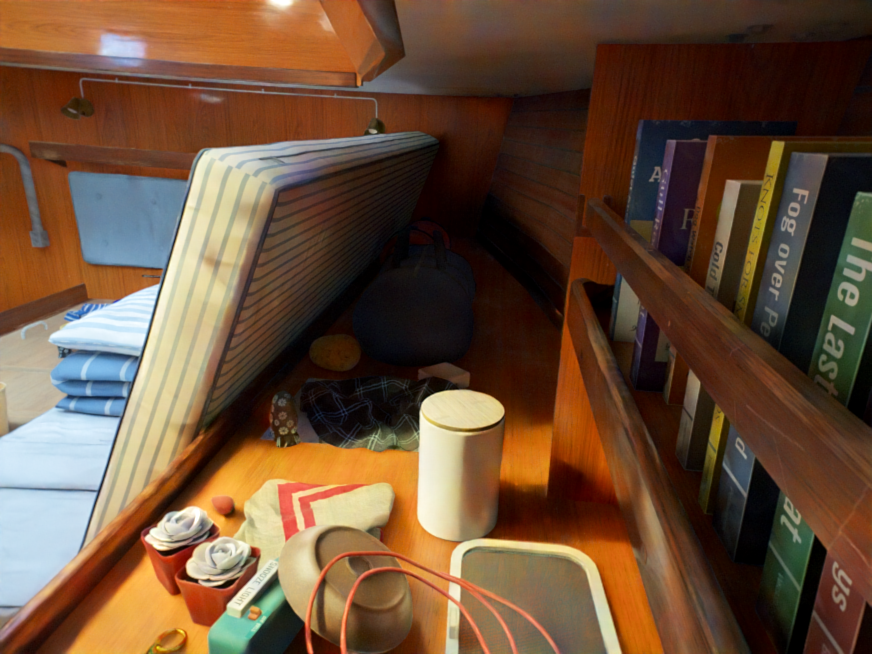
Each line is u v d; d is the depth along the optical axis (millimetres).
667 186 453
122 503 929
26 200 2795
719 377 249
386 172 1463
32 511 1215
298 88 2520
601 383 465
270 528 723
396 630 576
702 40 681
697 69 645
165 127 2628
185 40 1723
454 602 626
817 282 267
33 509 1221
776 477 198
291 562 576
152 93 2590
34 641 579
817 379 241
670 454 411
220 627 527
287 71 1712
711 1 469
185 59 1738
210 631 526
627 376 533
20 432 1503
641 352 495
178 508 776
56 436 1478
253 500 782
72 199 2734
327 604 548
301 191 847
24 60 1782
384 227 1860
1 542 1134
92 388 1556
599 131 672
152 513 744
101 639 594
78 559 634
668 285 332
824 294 268
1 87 2651
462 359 1280
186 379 853
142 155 2523
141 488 917
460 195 2583
